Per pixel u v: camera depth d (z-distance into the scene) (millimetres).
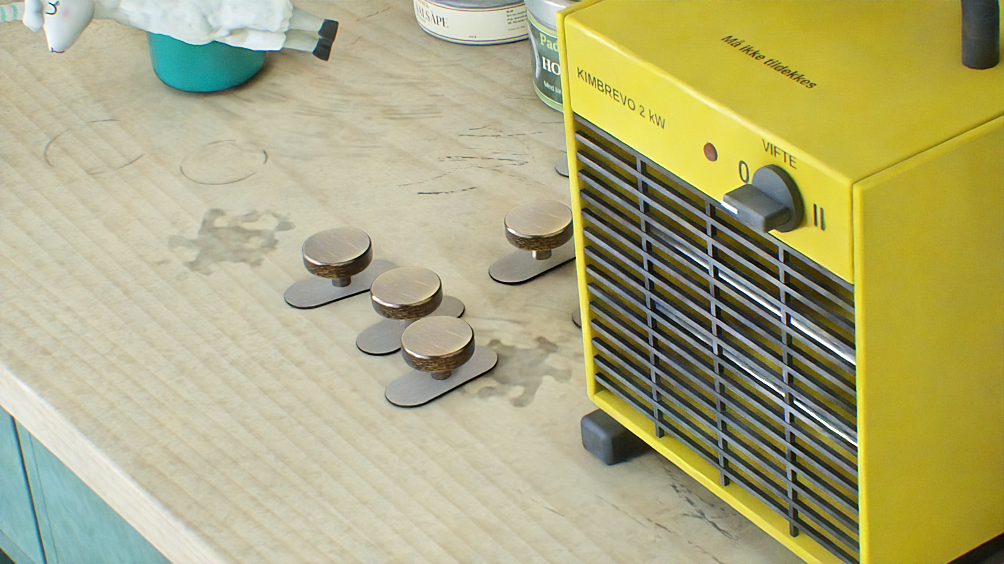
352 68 1702
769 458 1286
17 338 1477
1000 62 1158
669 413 1288
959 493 1202
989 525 1224
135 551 1452
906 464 1172
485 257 1505
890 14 1202
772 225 1116
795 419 1310
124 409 1412
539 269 1485
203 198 1585
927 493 1189
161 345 1459
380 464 1353
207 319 1477
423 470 1345
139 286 1511
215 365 1439
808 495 1209
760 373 1279
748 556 1268
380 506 1324
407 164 1597
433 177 1582
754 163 1140
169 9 1394
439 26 1716
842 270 1115
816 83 1156
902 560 1198
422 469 1346
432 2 1711
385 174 1590
